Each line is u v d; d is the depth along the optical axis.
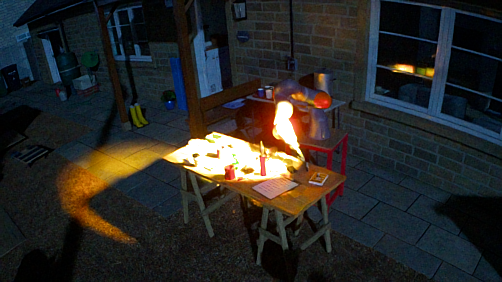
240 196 3.920
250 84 4.613
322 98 2.840
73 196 4.267
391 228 3.376
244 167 2.770
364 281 2.921
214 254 3.271
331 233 3.369
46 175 4.839
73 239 3.612
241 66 4.791
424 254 3.092
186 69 3.780
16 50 10.793
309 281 2.960
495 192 3.358
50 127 6.554
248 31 4.301
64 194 4.336
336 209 3.638
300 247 2.807
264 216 2.656
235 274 3.067
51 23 7.857
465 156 3.396
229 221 3.601
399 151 3.963
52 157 5.320
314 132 3.110
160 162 4.671
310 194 2.504
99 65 7.441
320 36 3.693
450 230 3.313
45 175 4.851
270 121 5.102
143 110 6.422
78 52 7.775
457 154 3.452
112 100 7.285
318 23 3.591
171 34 5.280
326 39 3.670
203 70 5.630
